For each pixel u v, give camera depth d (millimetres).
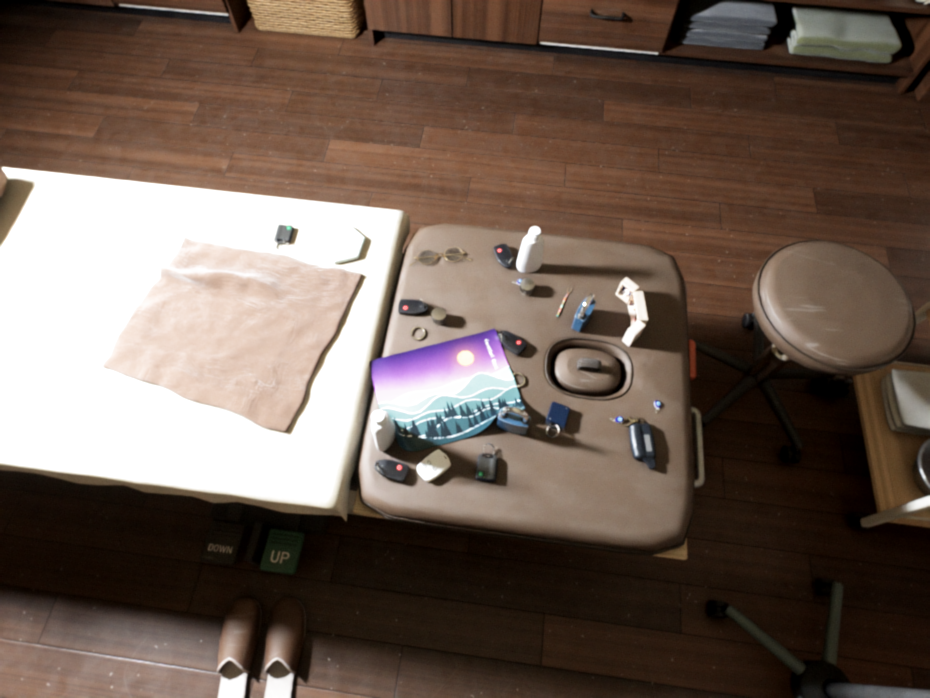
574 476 1126
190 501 1655
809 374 1728
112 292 1305
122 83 2434
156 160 2240
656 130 2322
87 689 1445
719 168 2231
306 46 2545
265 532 1510
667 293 1316
